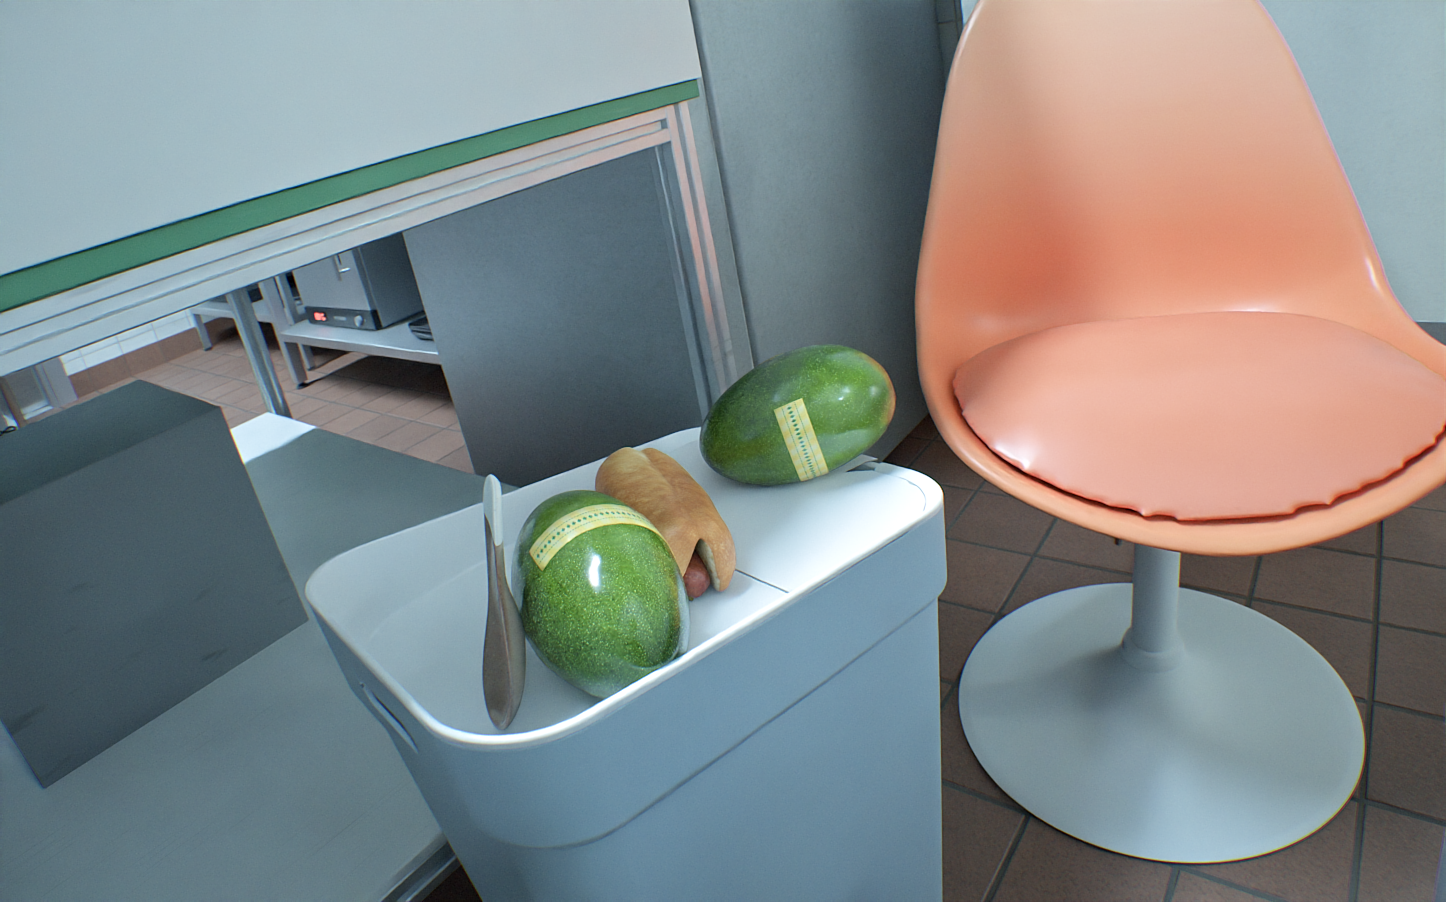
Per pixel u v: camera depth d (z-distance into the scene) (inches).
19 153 16.99
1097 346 30.99
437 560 22.41
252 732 34.13
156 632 35.79
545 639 16.29
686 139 34.46
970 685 41.40
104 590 34.04
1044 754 36.41
